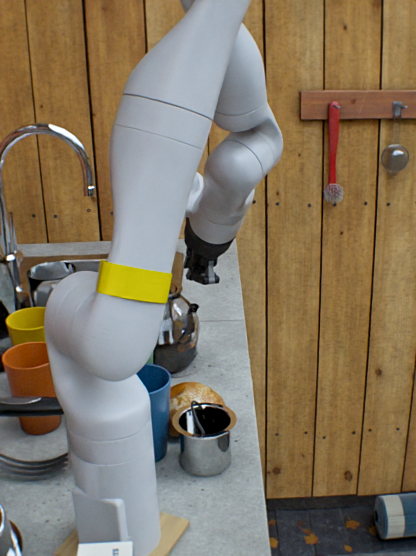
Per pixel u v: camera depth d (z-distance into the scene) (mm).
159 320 733
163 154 682
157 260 707
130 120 685
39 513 916
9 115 1801
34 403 942
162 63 673
